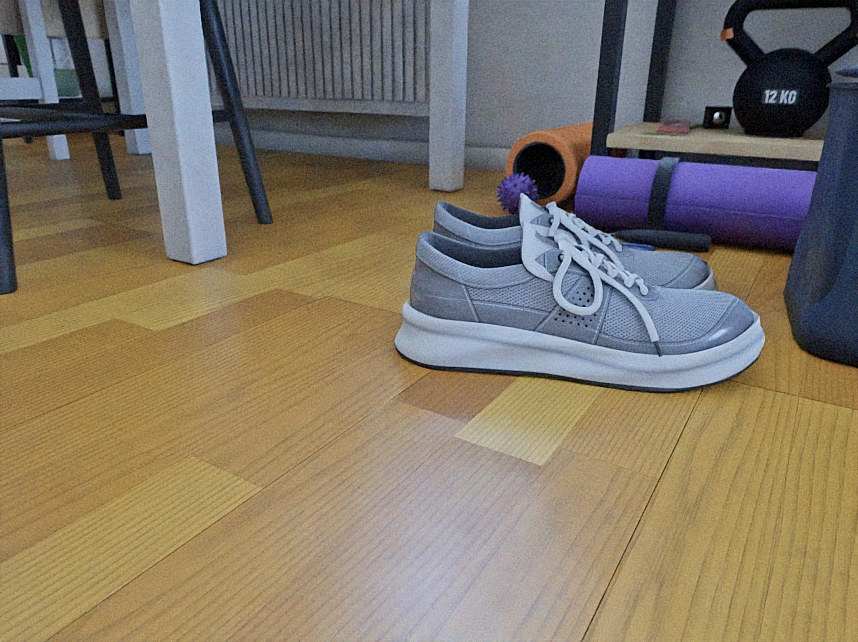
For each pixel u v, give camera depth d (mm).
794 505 370
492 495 376
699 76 1316
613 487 384
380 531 346
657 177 924
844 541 342
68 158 1718
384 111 1639
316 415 461
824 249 559
